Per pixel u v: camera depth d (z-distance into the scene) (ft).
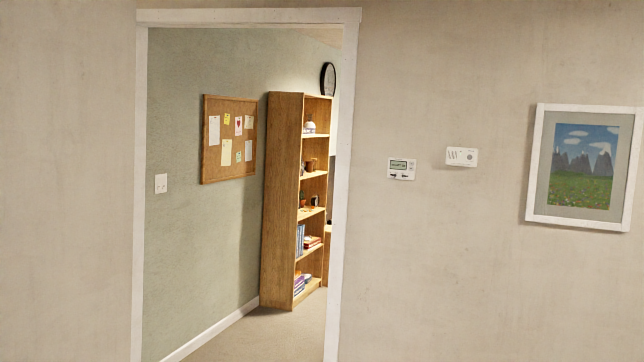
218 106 12.432
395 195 7.724
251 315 14.790
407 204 7.680
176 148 11.107
